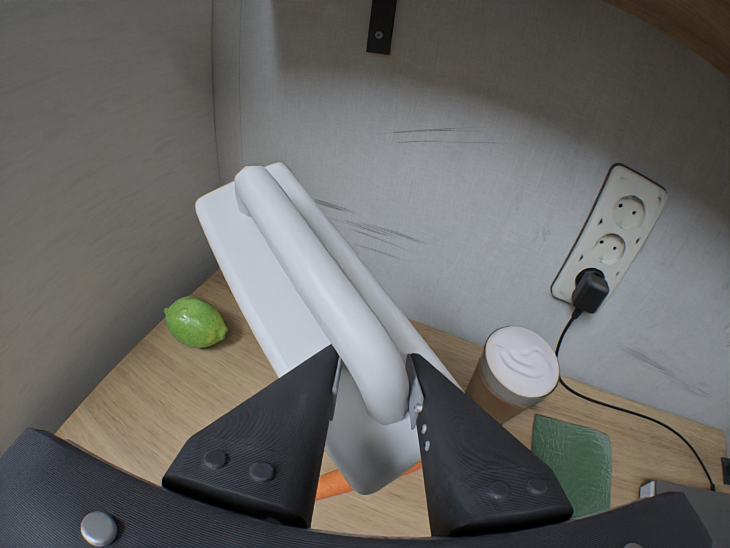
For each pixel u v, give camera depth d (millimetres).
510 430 321
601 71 188
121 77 233
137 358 334
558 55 200
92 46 181
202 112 369
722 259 201
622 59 171
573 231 290
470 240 354
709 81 127
